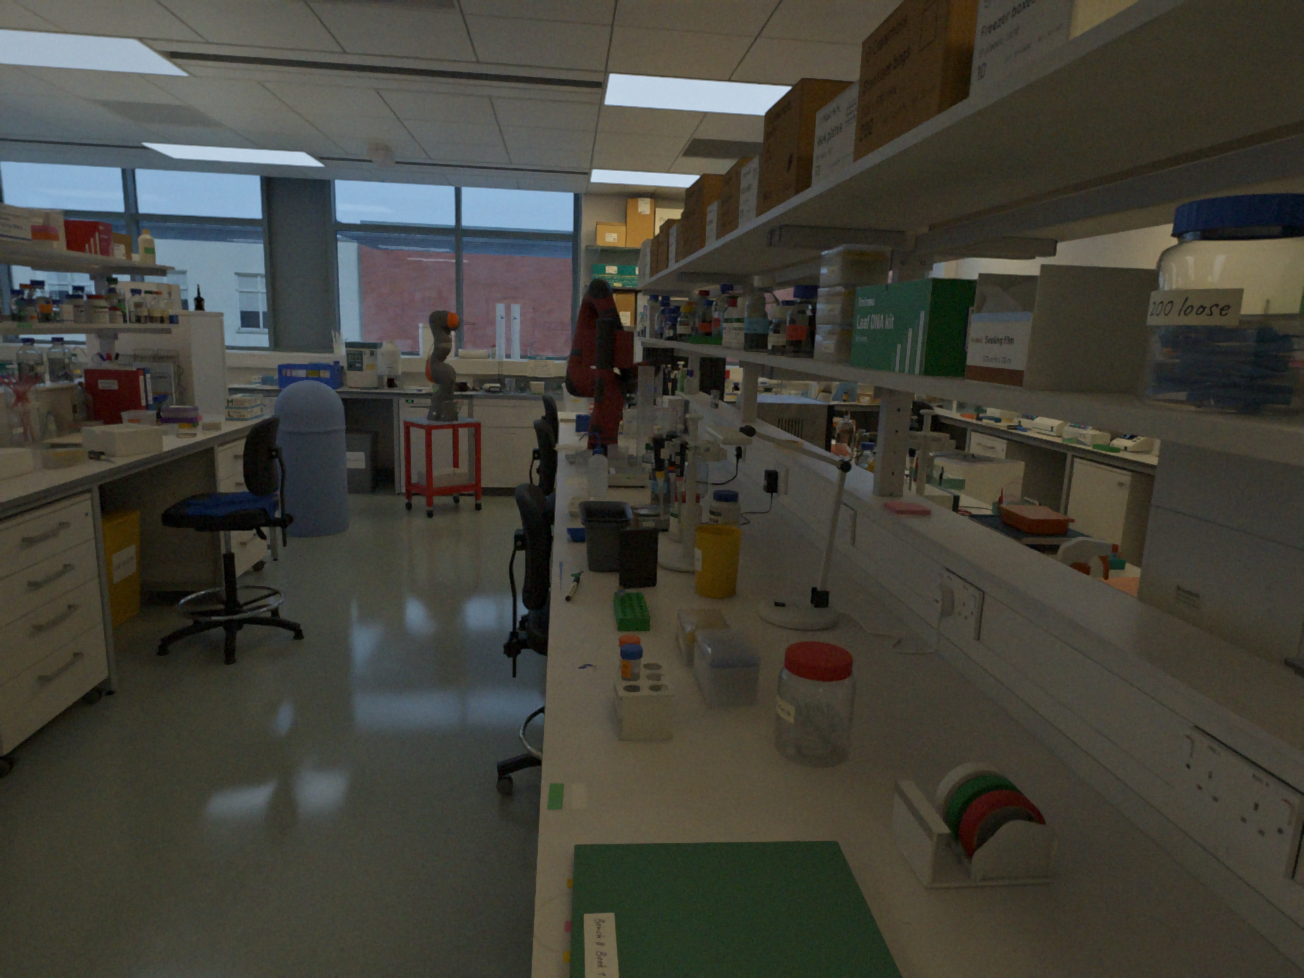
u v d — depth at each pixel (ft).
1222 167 3.088
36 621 8.841
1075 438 16.201
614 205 24.231
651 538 6.096
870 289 3.864
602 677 4.545
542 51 11.747
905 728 4.078
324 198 24.584
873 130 3.719
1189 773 3.003
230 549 12.045
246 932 6.470
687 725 4.027
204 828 7.758
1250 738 2.774
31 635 8.761
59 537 9.225
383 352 22.437
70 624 9.455
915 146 3.213
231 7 10.498
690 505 6.688
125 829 7.700
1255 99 2.457
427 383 24.646
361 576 15.533
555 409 17.687
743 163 6.675
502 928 6.612
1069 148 3.154
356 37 11.443
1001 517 7.481
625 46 11.416
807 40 10.954
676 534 7.502
